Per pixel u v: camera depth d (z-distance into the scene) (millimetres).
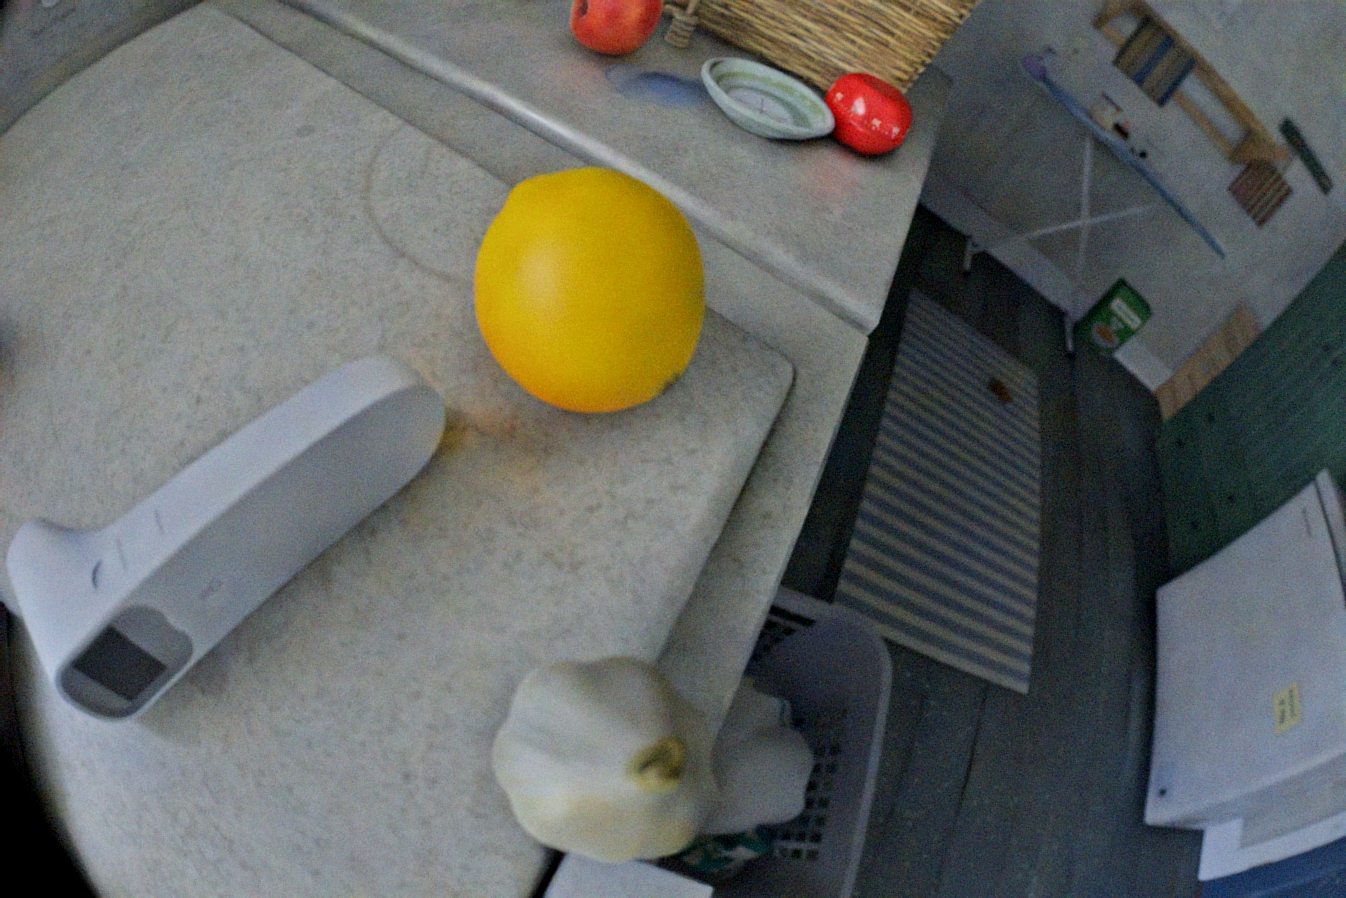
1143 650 1578
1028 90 2216
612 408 149
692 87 379
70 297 77
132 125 118
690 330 146
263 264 136
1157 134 2079
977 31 2134
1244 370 1979
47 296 68
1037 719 1252
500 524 136
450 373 154
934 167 2603
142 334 97
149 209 113
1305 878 584
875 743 800
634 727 91
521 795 81
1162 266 2436
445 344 158
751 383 204
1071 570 1653
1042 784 1125
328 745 79
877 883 842
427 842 77
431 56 284
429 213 183
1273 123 1749
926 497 1557
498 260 127
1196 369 2513
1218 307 2413
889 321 1984
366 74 248
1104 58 1981
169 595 58
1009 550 1574
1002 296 2519
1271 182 1883
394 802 80
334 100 192
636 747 87
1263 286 2225
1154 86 1868
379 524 119
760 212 315
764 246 301
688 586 153
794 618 1188
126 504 73
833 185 373
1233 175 2004
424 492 130
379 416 105
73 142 89
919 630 1285
